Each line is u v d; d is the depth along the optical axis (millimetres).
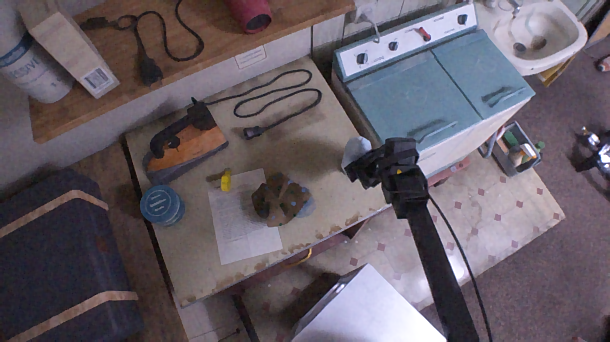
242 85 1055
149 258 889
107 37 581
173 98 976
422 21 1036
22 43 421
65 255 746
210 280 848
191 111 853
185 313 960
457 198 1787
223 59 570
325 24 990
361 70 1031
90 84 501
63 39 415
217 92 1050
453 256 1679
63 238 761
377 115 985
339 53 993
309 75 1063
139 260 887
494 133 1329
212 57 555
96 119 892
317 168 950
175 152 902
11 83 657
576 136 1910
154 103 955
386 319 877
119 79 546
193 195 929
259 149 975
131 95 538
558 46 1265
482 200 1780
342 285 1503
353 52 1004
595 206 1751
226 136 992
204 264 862
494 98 1001
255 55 980
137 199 951
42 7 387
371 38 1009
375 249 1703
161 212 837
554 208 1752
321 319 881
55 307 703
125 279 839
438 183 1751
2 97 673
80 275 729
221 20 585
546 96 2014
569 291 1594
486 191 1797
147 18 594
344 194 922
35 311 699
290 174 946
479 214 1753
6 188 932
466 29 1092
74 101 533
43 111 528
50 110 528
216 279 848
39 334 681
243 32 573
